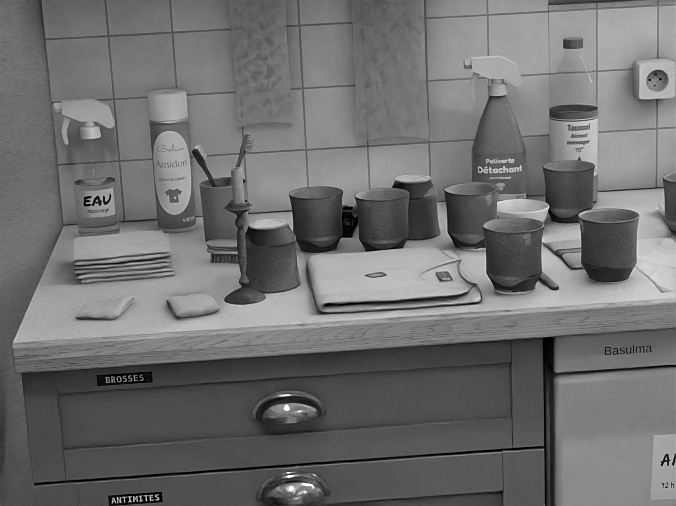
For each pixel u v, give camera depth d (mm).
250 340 1959
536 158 2601
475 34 2536
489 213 2263
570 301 2010
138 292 2149
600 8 2541
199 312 2016
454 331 1977
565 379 2066
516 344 2036
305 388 2038
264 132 2553
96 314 2024
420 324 1970
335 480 2069
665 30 2559
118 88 2515
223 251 2268
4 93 2510
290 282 2123
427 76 2549
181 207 2472
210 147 2553
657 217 2430
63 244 2441
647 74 2534
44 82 2510
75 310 2077
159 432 2039
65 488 2041
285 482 2049
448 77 2552
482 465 2079
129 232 2334
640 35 2558
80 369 1999
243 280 2080
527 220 2085
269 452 2050
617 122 2595
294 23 2508
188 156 2466
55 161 2547
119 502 2052
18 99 2515
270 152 2563
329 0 2503
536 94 2571
